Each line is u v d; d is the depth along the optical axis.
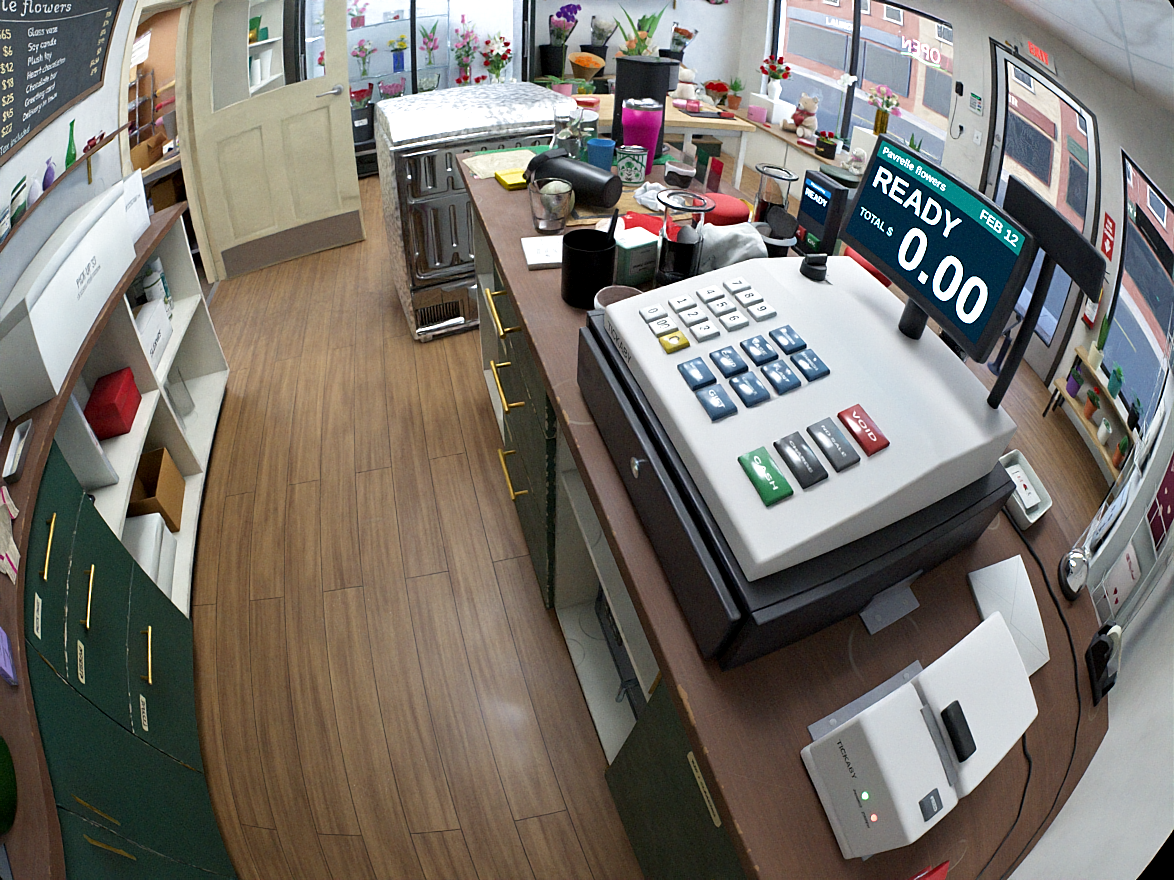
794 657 0.445
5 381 0.567
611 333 0.598
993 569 0.484
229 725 1.074
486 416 1.991
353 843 0.898
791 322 0.528
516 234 1.030
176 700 0.922
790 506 0.396
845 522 0.377
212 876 0.486
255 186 2.500
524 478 1.286
